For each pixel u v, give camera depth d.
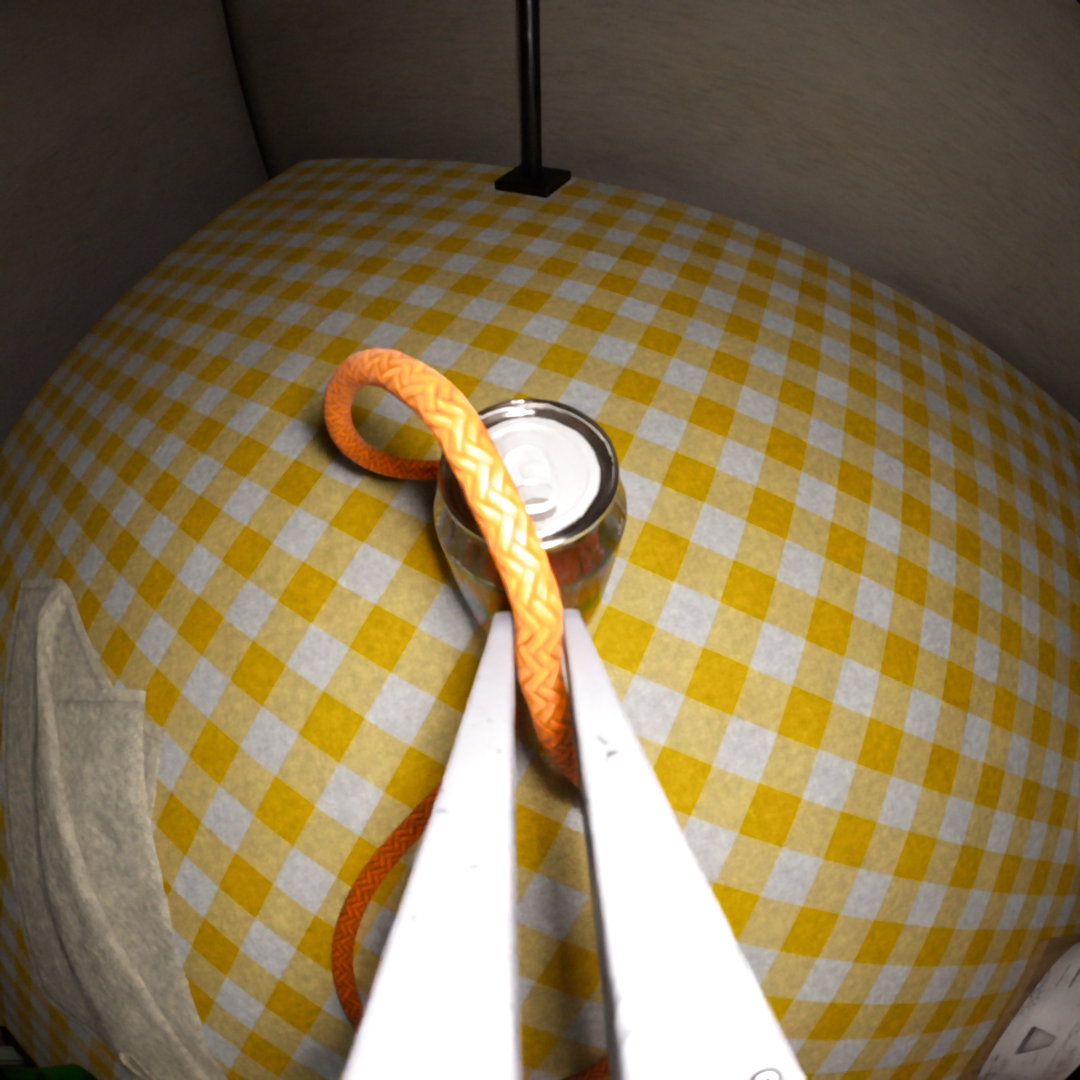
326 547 0.252
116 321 0.383
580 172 0.493
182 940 0.147
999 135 0.184
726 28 0.263
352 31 0.379
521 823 0.191
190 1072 0.089
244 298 0.366
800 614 0.230
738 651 0.223
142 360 0.341
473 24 0.348
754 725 0.207
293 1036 0.129
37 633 0.203
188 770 0.194
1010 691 0.199
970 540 0.247
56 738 0.178
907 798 0.181
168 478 0.277
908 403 0.299
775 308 0.342
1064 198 0.174
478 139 0.501
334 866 0.179
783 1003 0.138
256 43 0.401
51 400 0.335
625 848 0.055
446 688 0.219
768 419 0.288
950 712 0.199
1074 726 0.177
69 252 0.399
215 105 0.465
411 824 0.181
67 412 0.321
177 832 0.178
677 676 0.219
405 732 0.209
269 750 0.203
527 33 0.279
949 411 0.298
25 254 0.324
